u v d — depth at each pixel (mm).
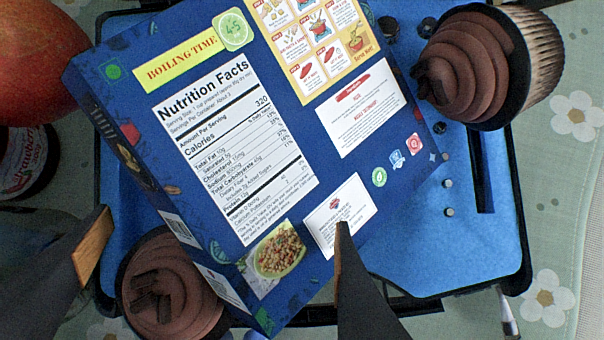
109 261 273
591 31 299
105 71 154
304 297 194
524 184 289
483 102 214
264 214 185
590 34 299
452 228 257
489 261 253
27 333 143
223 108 176
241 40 181
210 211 173
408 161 228
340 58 207
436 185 262
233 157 178
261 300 183
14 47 212
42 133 301
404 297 261
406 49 277
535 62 212
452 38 216
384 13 282
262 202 185
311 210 197
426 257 256
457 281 253
